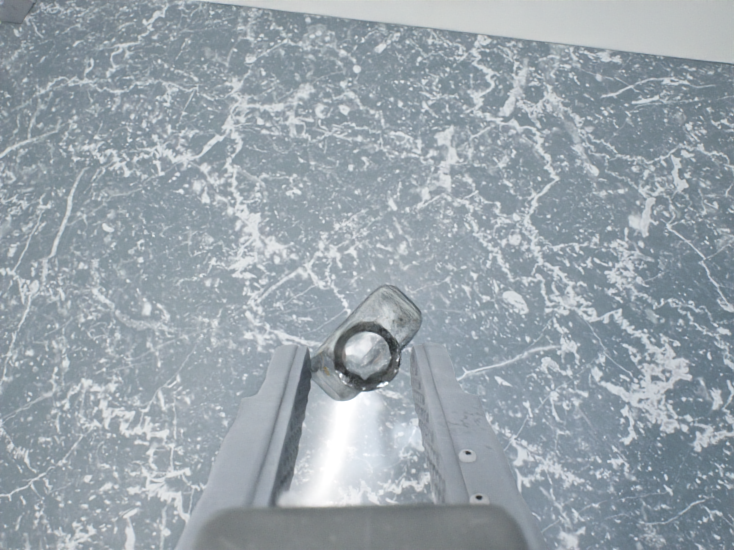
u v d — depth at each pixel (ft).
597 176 1.214
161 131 1.420
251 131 1.383
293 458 0.394
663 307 1.088
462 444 0.346
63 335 1.235
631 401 1.031
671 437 0.999
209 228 1.291
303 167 1.322
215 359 1.168
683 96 1.262
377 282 1.186
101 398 1.168
